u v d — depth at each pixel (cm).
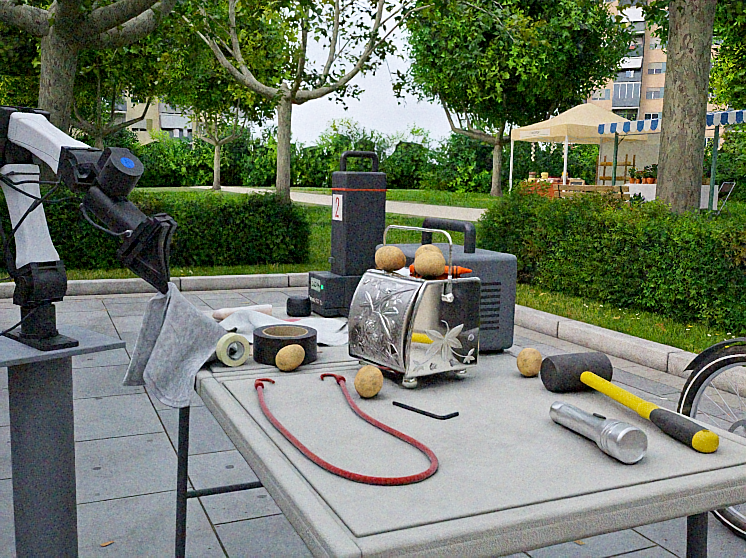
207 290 688.7
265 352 127.4
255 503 239.9
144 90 3075.3
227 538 216.2
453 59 2853.7
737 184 2801.1
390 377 121.3
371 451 87.9
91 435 299.3
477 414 102.8
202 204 757.6
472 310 117.6
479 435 94.3
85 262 723.6
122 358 426.6
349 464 83.7
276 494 80.0
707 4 651.7
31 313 137.6
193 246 755.3
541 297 595.7
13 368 138.4
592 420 91.3
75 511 148.1
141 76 3041.4
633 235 552.7
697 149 663.8
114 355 433.3
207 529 221.5
